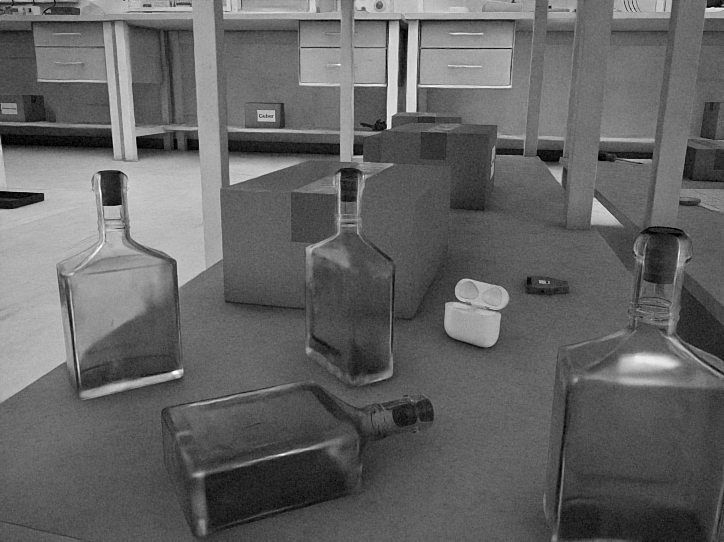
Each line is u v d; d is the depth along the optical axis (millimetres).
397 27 3409
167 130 4249
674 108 1018
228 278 690
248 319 648
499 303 591
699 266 868
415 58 3432
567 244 980
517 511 360
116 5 4433
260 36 4225
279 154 4376
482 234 1039
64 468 394
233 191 664
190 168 3588
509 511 360
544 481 388
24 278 1543
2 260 1695
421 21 3395
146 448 417
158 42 4312
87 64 3811
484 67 3400
